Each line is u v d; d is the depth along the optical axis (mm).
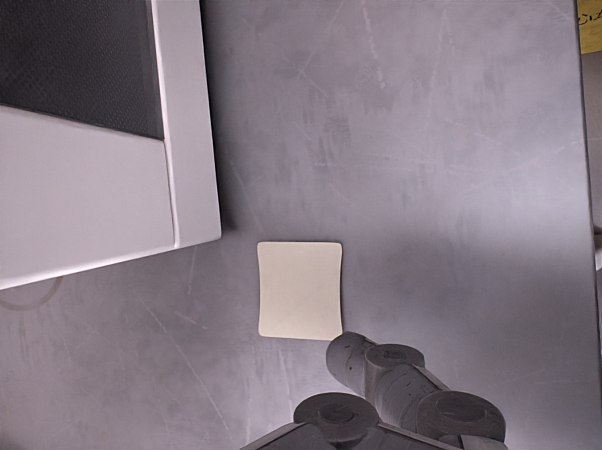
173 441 265
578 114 209
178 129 198
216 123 248
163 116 188
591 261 211
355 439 87
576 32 207
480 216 221
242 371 253
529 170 215
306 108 237
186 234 197
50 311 279
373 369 140
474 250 222
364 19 228
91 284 271
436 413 111
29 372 285
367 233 233
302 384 246
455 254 224
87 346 275
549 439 219
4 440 293
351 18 229
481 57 216
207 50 247
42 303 280
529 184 215
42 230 120
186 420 263
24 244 114
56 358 280
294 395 247
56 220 125
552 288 215
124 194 157
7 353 288
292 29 236
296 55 236
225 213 250
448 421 108
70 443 282
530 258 217
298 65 236
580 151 209
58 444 284
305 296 235
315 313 235
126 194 158
